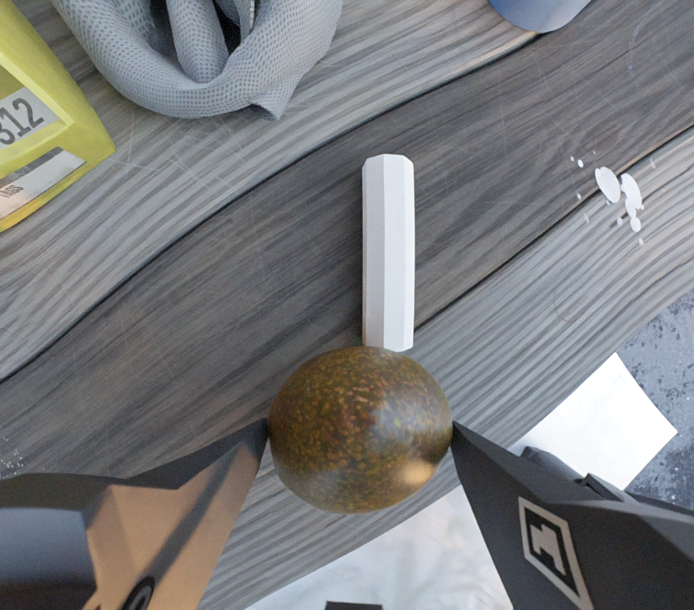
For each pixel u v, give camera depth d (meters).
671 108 0.172
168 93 0.112
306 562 0.173
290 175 0.151
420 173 0.158
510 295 0.170
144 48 0.114
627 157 0.172
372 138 0.153
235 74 0.109
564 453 0.277
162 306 0.150
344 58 0.147
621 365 0.276
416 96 0.159
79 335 0.146
